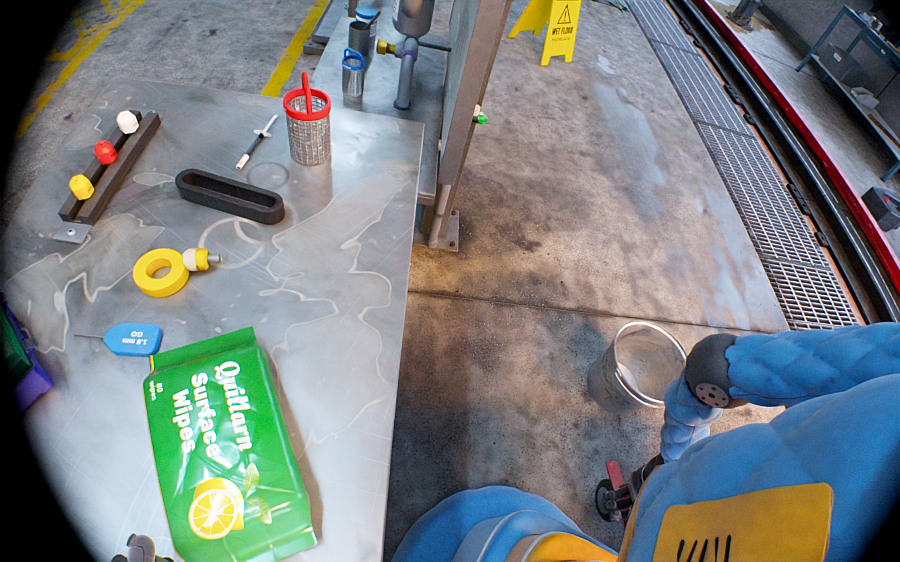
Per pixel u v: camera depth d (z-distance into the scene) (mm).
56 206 449
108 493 315
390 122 680
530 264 1739
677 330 1732
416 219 1711
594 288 1750
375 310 484
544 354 1514
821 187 2643
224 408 339
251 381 360
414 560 920
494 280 1647
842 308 2133
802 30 4982
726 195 2419
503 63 2633
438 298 1538
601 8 3708
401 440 1231
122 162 490
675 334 1717
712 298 1893
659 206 2182
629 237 1984
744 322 1859
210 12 2247
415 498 1150
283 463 331
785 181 2747
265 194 508
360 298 488
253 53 2105
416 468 1196
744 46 3884
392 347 464
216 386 347
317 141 555
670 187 2308
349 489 375
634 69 3089
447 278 1598
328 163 596
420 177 1004
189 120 579
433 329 1462
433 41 1389
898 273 2320
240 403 345
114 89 579
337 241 525
